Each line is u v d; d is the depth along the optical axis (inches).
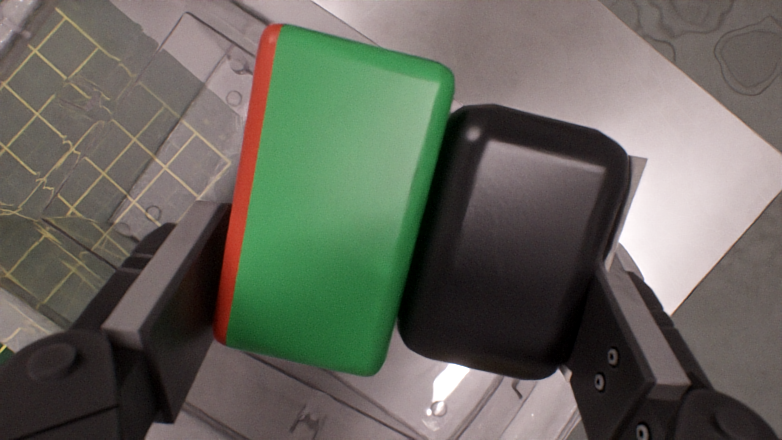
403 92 3.05
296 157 3.15
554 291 3.42
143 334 2.61
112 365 2.36
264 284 3.35
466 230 3.33
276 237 3.27
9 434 2.03
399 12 10.51
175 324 2.94
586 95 10.30
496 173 3.24
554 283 3.41
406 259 3.34
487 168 3.23
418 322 3.53
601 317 3.32
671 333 3.28
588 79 10.32
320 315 3.40
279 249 3.29
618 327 3.08
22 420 2.09
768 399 43.99
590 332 3.46
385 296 3.37
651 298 3.57
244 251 3.29
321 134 3.11
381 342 3.46
